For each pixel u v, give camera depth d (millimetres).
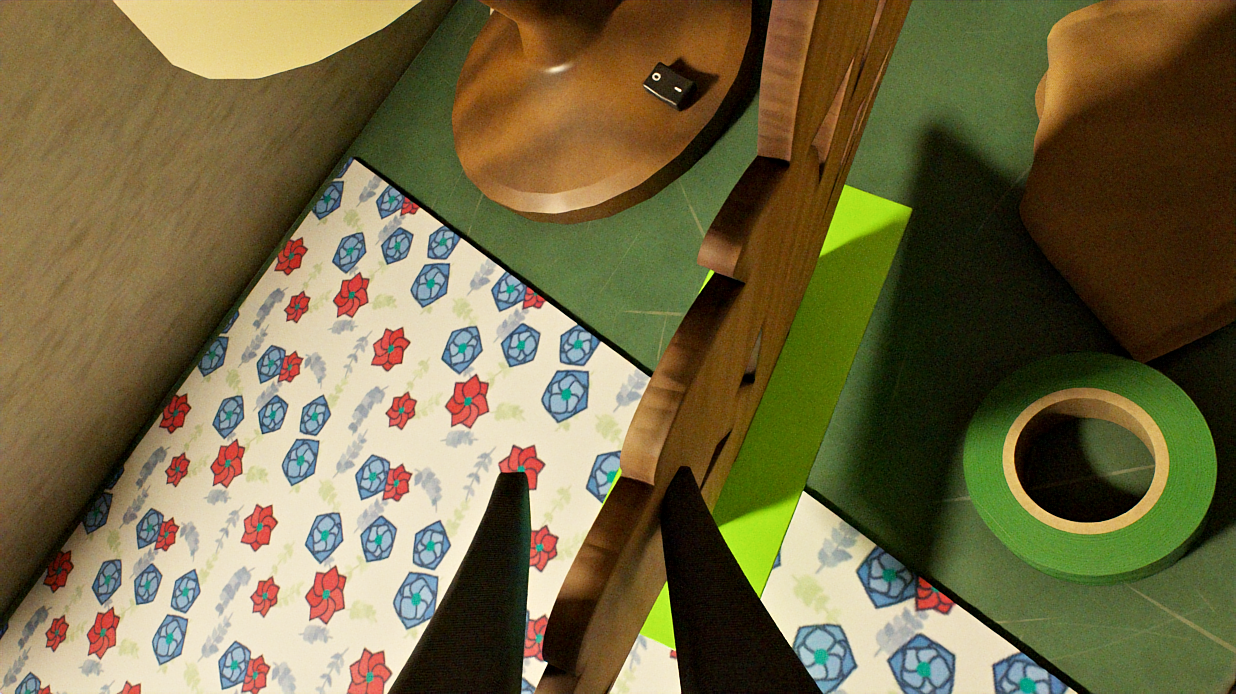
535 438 373
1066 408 276
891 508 300
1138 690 253
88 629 458
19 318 436
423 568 376
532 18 377
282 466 434
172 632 430
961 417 300
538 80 401
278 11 252
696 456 142
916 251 327
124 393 487
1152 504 250
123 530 472
